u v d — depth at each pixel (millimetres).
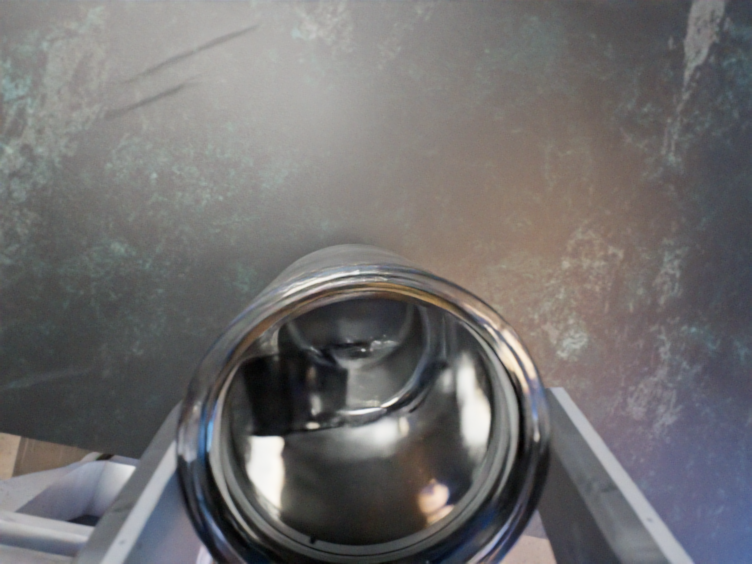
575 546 86
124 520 77
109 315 183
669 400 212
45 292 180
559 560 94
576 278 201
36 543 363
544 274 199
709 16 193
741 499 222
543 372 204
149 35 173
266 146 182
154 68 175
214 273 185
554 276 200
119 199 179
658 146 197
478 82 187
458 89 187
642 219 201
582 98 192
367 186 187
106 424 188
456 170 190
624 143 196
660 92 195
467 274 196
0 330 180
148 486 84
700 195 202
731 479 220
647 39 192
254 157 182
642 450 213
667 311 207
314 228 187
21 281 179
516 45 187
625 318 205
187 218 182
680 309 207
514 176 193
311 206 186
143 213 180
